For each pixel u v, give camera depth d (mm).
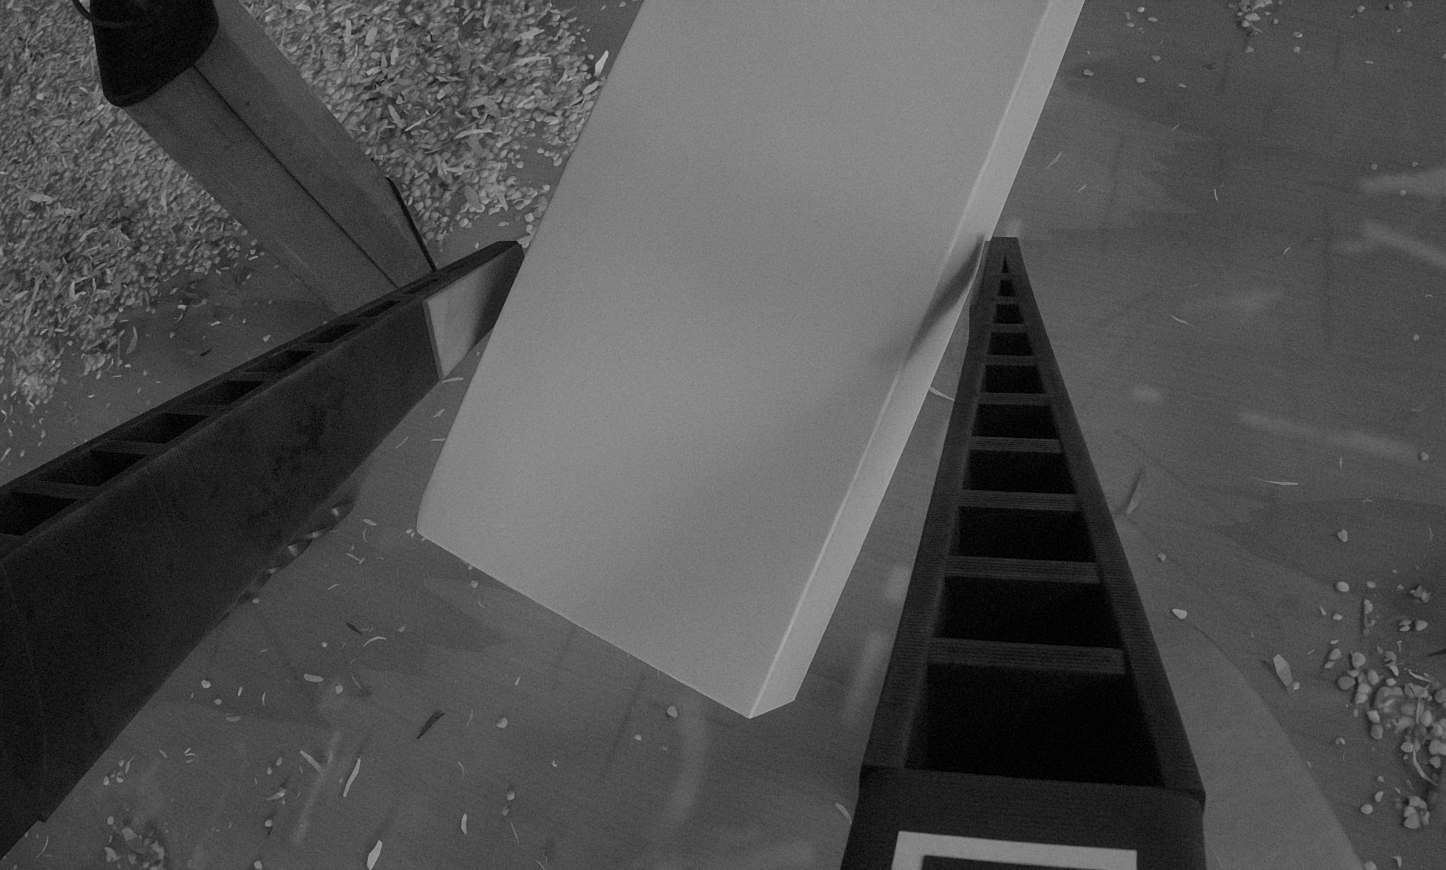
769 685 153
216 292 393
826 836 257
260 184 291
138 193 434
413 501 329
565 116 380
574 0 409
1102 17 341
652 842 266
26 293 428
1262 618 251
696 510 157
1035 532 89
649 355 162
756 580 153
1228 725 146
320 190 305
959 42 156
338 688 307
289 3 459
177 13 266
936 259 153
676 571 156
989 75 154
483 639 303
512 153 380
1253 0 330
